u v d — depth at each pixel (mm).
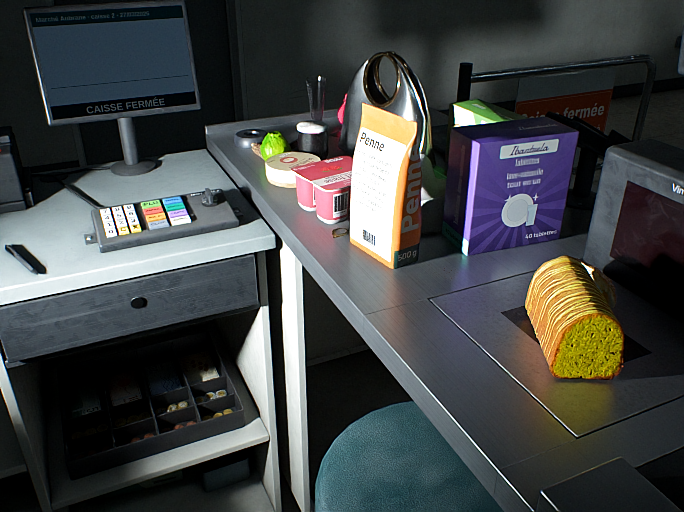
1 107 3275
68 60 1241
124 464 1317
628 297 883
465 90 1645
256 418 1435
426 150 1259
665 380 727
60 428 1409
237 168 1328
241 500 1538
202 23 3658
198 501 1536
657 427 661
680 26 5035
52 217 1210
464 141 937
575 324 691
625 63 1845
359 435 910
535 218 1000
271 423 1378
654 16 4873
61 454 1341
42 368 1596
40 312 1028
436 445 886
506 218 980
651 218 846
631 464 617
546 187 978
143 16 1276
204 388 1492
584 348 705
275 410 1504
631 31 4843
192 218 1156
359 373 1911
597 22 4666
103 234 1099
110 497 1543
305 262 1028
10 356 1039
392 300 877
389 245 939
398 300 877
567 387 716
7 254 1080
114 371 1577
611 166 892
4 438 1220
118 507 1521
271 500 1526
